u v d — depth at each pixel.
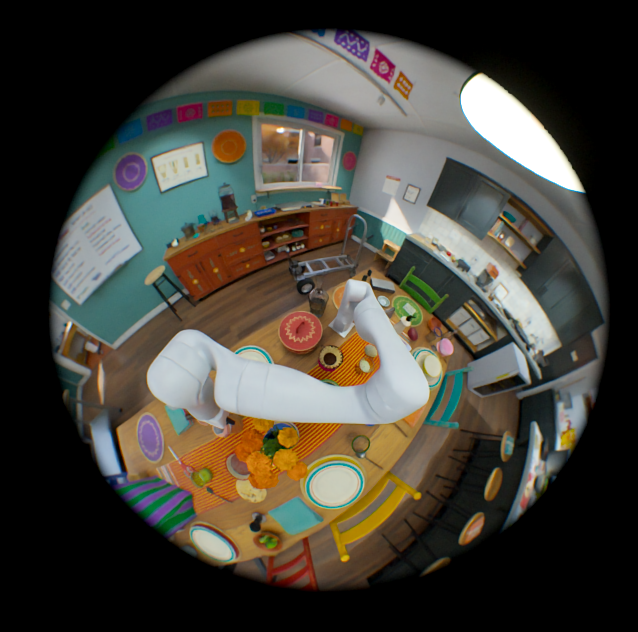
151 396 0.627
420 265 1.762
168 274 1.151
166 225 0.793
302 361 0.632
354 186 2.286
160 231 0.768
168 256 0.815
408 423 0.485
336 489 0.282
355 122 1.058
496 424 0.818
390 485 0.613
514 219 0.559
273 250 2.276
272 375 0.127
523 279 0.711
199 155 0.540
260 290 1.805
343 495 0.262
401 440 0.435
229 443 0.336
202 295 1.459
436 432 0.936
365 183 2.082
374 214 2.387
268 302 1.704
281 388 0.120
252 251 1.667
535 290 0.583
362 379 0.613
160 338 1.055
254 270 1.903
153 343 0.977
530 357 0.646
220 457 0.281
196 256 1.103
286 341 0.582
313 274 1.766
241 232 1.354
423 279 1.831
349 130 1.104
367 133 1.282
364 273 1.115
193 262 1.112
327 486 0.289
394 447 0.415
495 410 0.972
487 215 0.815
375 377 0.187
